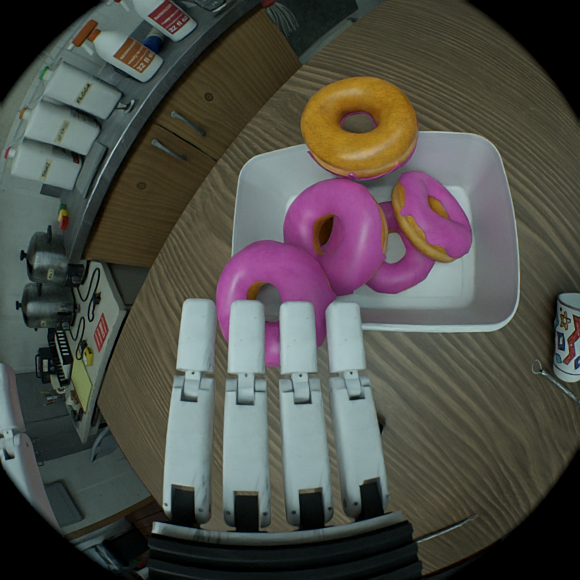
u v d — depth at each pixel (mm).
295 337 93
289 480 62
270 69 580
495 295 176
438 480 222
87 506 1011
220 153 723
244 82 570
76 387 863
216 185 402
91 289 759
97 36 239
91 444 1460
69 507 834
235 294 200
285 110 352
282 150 230
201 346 88
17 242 629
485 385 216
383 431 266
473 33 193
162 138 546
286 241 227
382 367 275
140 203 641
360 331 97
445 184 244
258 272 192
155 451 464
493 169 156
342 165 172
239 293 201
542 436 159
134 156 524
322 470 64
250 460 65
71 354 885
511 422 190
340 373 95
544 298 186
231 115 638
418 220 188
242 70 532
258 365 87
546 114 160
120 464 1623
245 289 203
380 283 247
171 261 440
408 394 258
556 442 142
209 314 94
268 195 299
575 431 125
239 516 52
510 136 200
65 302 785
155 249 809
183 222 432
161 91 423
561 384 153
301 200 215
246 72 545
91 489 1183
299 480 62
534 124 176
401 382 263
